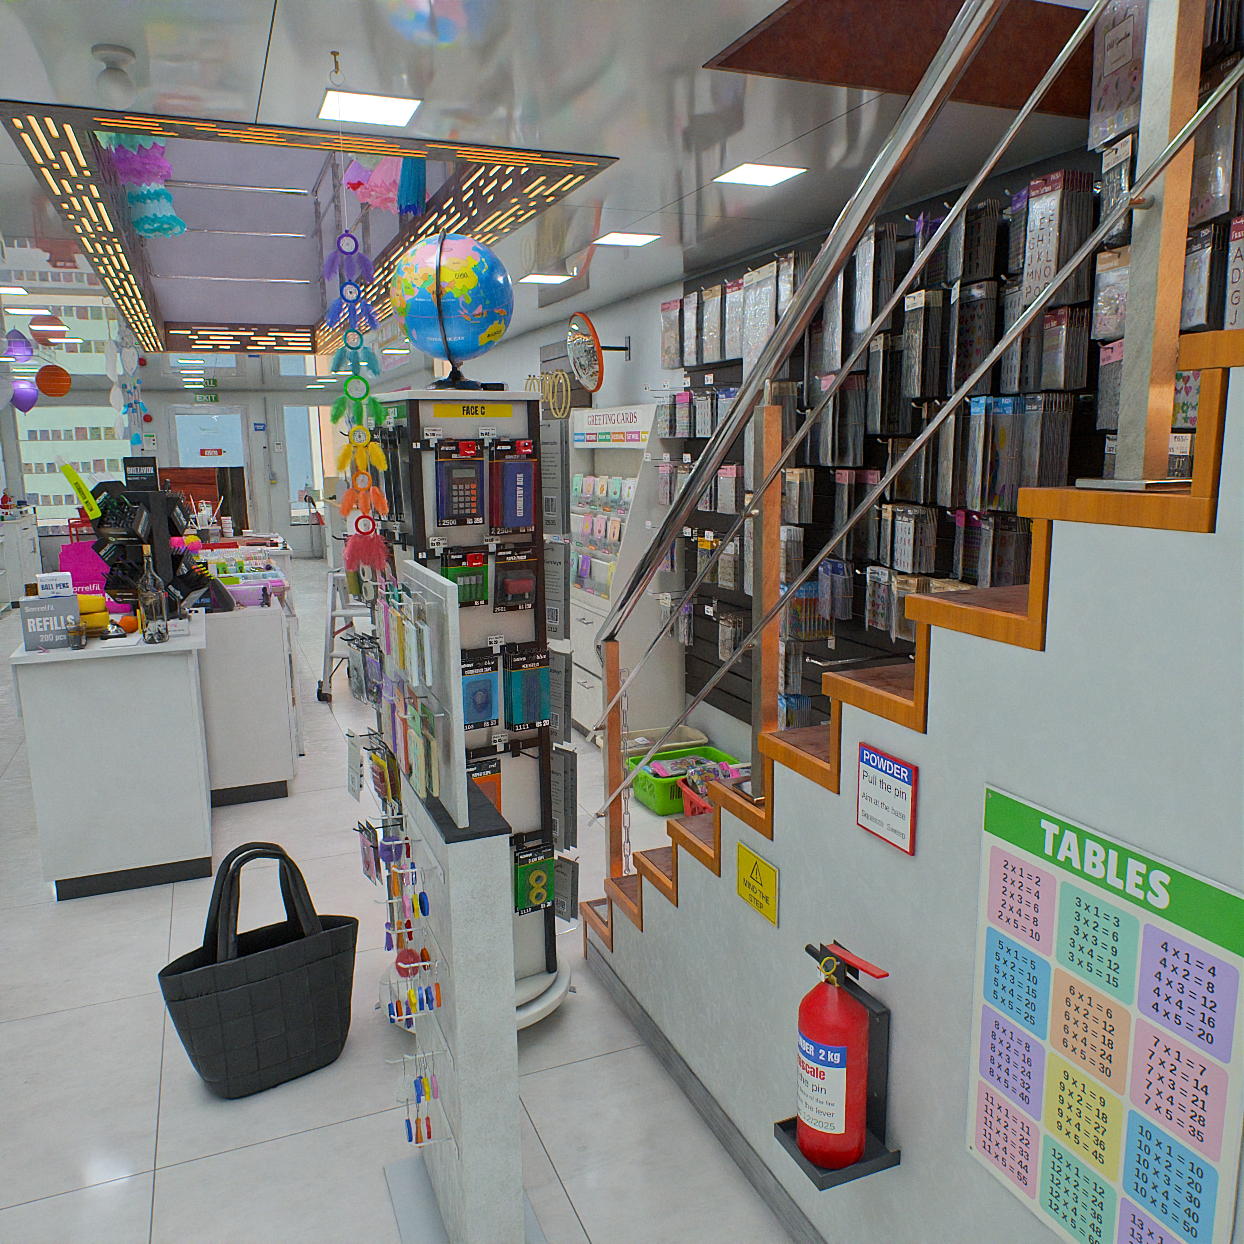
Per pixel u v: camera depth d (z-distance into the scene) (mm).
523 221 3308
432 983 1917
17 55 1852
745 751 4409
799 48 2009
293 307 8180
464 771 1680
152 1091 2474
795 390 3566
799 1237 1959
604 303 5369
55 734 3424
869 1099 1692
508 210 3146
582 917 3337
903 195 3051
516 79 2017
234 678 4352
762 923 2003
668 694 4896
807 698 3596
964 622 1384
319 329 7663
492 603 2483
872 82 2082
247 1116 2376
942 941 1489
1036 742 1282
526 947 2684
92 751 3476
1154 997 1142
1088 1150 1253
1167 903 1115
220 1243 1999
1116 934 1184
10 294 4717
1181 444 2047
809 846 1813
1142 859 1141
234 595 4424
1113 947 1190
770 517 1968
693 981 2340
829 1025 1562
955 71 1402
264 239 8018
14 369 9142
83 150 2437
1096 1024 1224
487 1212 1807
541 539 2506
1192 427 2172
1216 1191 1088
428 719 1695
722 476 4022
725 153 2568
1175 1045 1121
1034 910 1304
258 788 4466
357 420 1972
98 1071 2556
